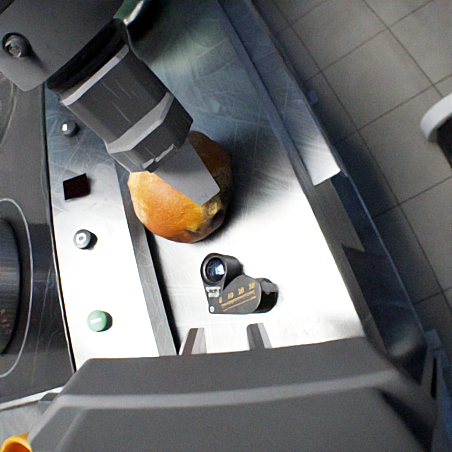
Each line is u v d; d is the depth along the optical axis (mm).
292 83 345
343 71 1213
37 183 361
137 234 328
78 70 183
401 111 1074
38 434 80
